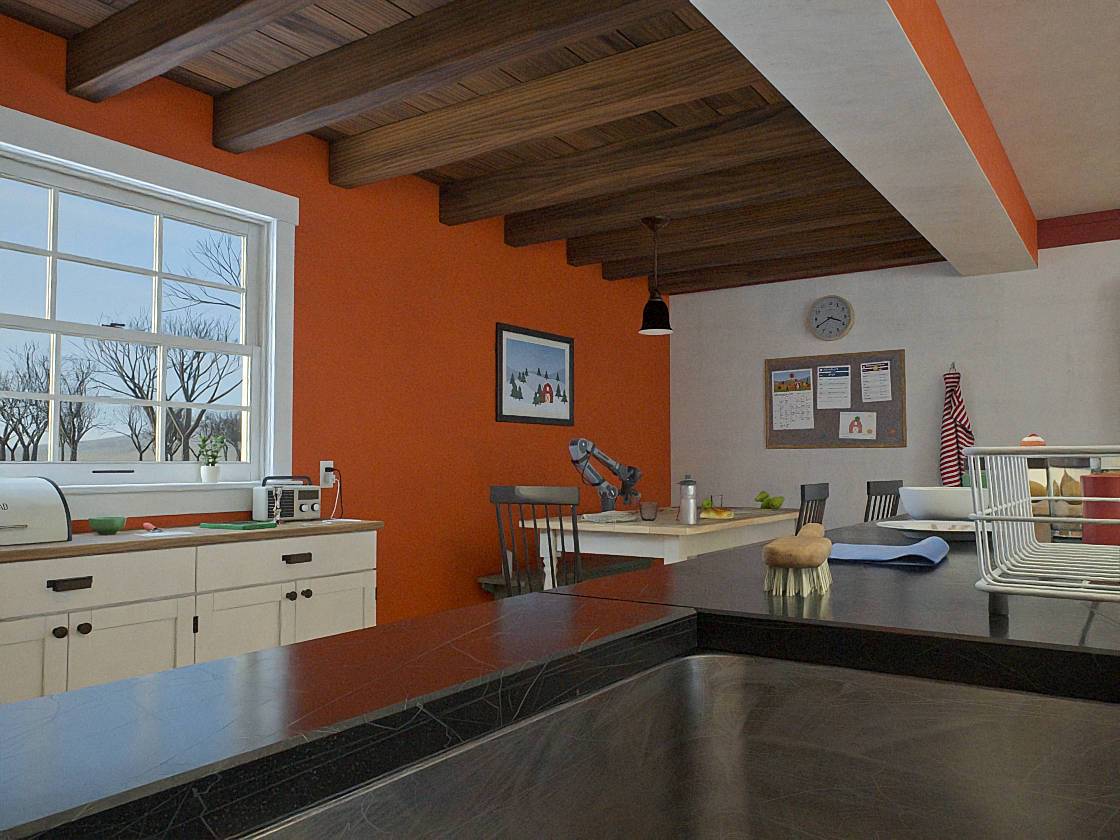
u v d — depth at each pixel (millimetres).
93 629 2388
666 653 626
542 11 2391
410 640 551
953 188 3534
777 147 3297
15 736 359
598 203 4373
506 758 468
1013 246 4485
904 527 1346
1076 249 4899
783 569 757
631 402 5843
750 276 5648
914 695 580
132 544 2467
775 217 4485
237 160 3338
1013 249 4548
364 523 3200
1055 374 4934
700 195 4048
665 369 6271
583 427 5336
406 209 4100
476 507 4466
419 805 411
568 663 521
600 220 4361
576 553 3275
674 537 3586
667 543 3603
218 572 2712
